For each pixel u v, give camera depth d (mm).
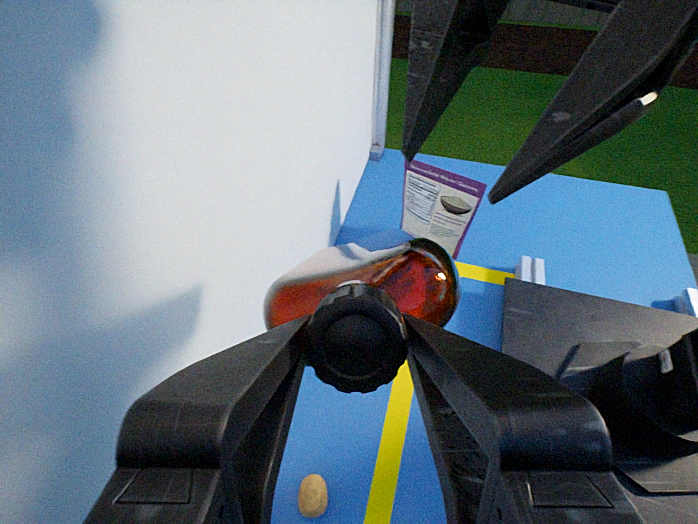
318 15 468
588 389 554
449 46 154
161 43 236
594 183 907
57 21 174
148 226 259
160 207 267
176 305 310
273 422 108
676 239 793
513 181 141
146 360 287
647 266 753
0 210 168
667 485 477
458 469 96
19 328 187
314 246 669
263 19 346
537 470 65
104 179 217
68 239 203
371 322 113
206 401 73
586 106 122
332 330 114
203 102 288
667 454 486
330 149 638
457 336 110
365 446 566
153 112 242
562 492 62
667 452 476
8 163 167
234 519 75
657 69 137
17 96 165
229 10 295
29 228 182
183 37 254
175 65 252
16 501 206
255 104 365
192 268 320
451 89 172
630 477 484
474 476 95
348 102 685
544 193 890
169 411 70
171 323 308
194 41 265
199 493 64
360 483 536
